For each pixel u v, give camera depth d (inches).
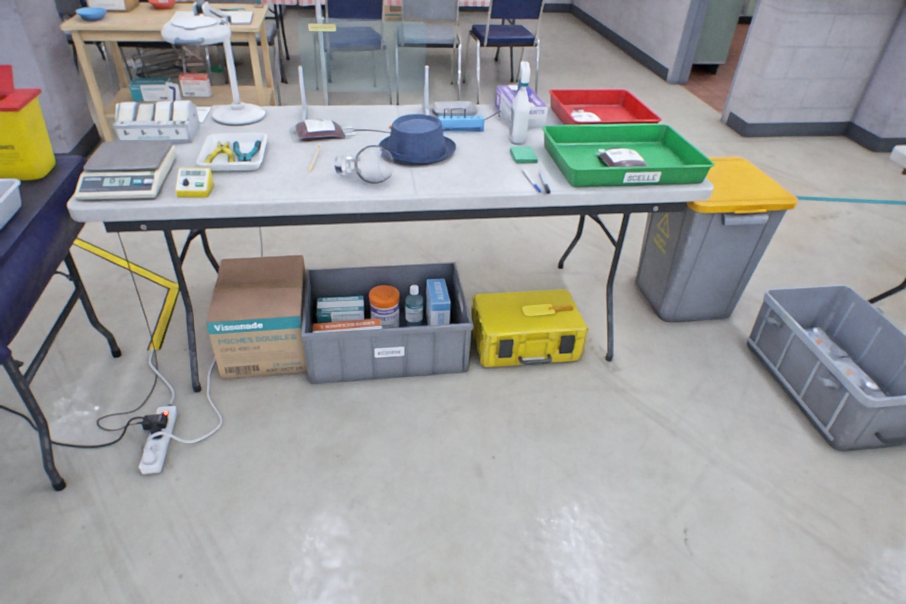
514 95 85.41
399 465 72.48
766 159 153.27
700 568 63.58
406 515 67.10
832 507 70.38
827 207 132.96
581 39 245.58
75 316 92.03
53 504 66.28
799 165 151.10
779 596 61.51
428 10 158.57
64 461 70.85
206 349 87.39
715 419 80.73
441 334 80.78
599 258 111.91
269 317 77.79
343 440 75.15
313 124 76.98
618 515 68.28
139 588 59.32
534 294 91.09
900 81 151.67
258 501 67.70
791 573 63.57
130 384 81.19
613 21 241.77
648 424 79.49
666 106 183.04
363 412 79.00
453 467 72.59
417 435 76.30
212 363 84.76
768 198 84.61
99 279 99.88
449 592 60.35
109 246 107.95
